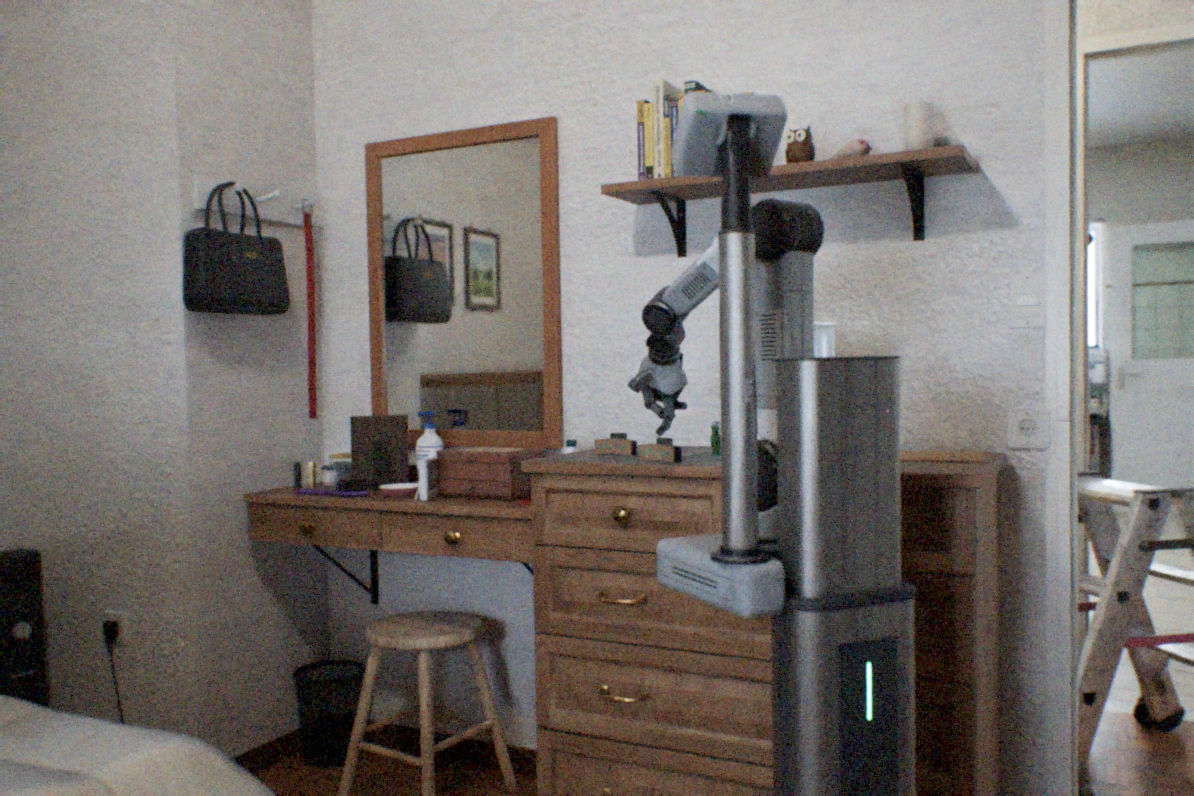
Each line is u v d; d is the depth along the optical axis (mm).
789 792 1470
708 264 1719
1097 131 6810
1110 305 7276
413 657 2904
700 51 2437
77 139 2725
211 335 2647
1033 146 2112
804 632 1436
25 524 2892
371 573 2956
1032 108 2110
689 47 2450
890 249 2253
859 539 1473
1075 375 2134
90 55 2689
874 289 2272
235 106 2720
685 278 1757
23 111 2824
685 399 2490
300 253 2937
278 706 2859
